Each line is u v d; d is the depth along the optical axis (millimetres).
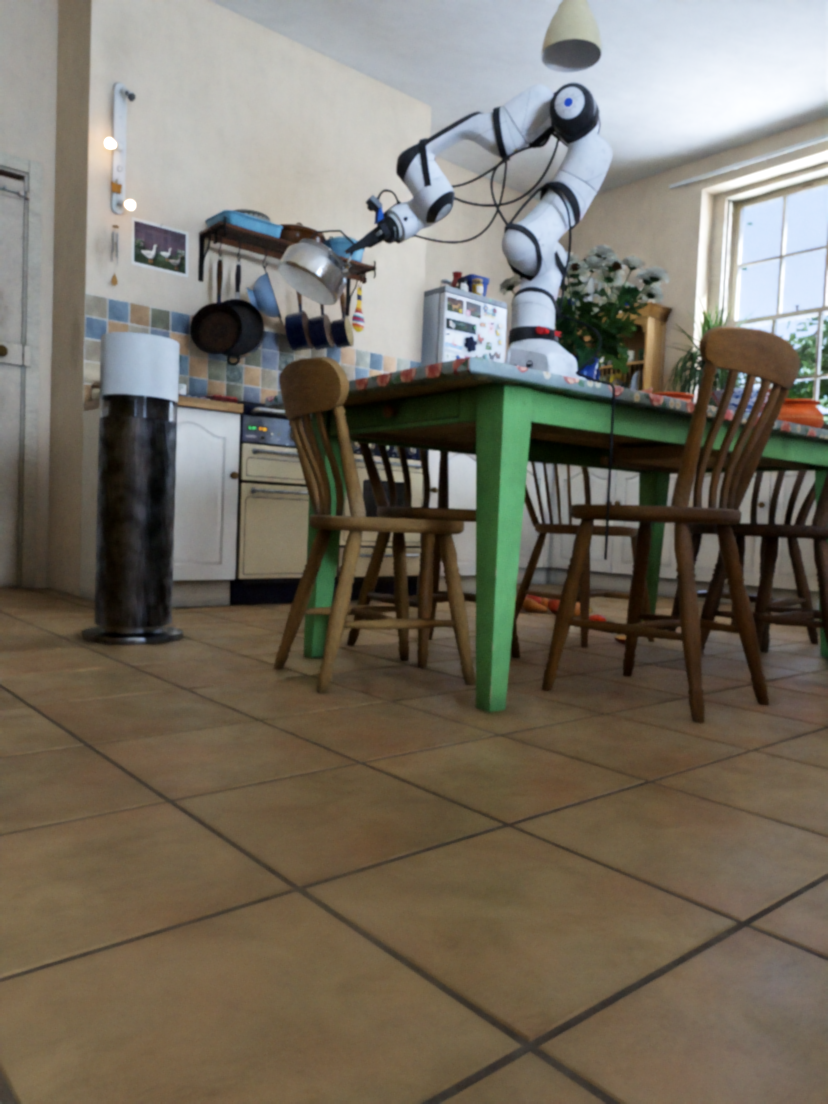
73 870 945
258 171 4288
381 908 883
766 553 2737
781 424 2434
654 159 5605
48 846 1009
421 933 833
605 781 1357
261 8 4106
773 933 865
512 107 2008
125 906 865
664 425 2161
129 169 3857
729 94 4736
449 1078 617
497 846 1066
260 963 766
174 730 1565
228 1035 658
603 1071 633
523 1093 604
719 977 773
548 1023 690
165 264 3993
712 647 2990
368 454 2620
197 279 4108
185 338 4079
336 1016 689
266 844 1043
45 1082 596
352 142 4655
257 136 4272
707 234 5635
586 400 1968
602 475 5487
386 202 4835
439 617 3582
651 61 4434
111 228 3821
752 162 5233
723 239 5606
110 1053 631
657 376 5736
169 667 2194
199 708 1749
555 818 1176
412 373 1830
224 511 3604
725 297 5640
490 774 1370
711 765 1474
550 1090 609
